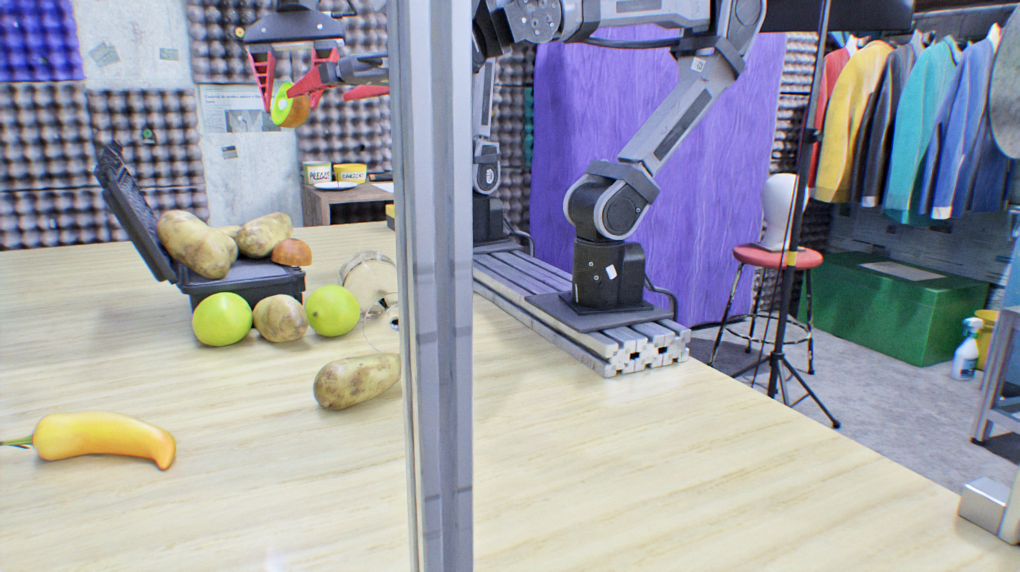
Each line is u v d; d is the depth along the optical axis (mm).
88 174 1877
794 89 3025
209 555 421
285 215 943
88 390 659
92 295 983
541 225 2492
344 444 561
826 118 2716
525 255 1081
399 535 443
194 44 1896
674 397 654
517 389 671
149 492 488
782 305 1844
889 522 456
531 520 460
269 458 538
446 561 234
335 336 818
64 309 916
